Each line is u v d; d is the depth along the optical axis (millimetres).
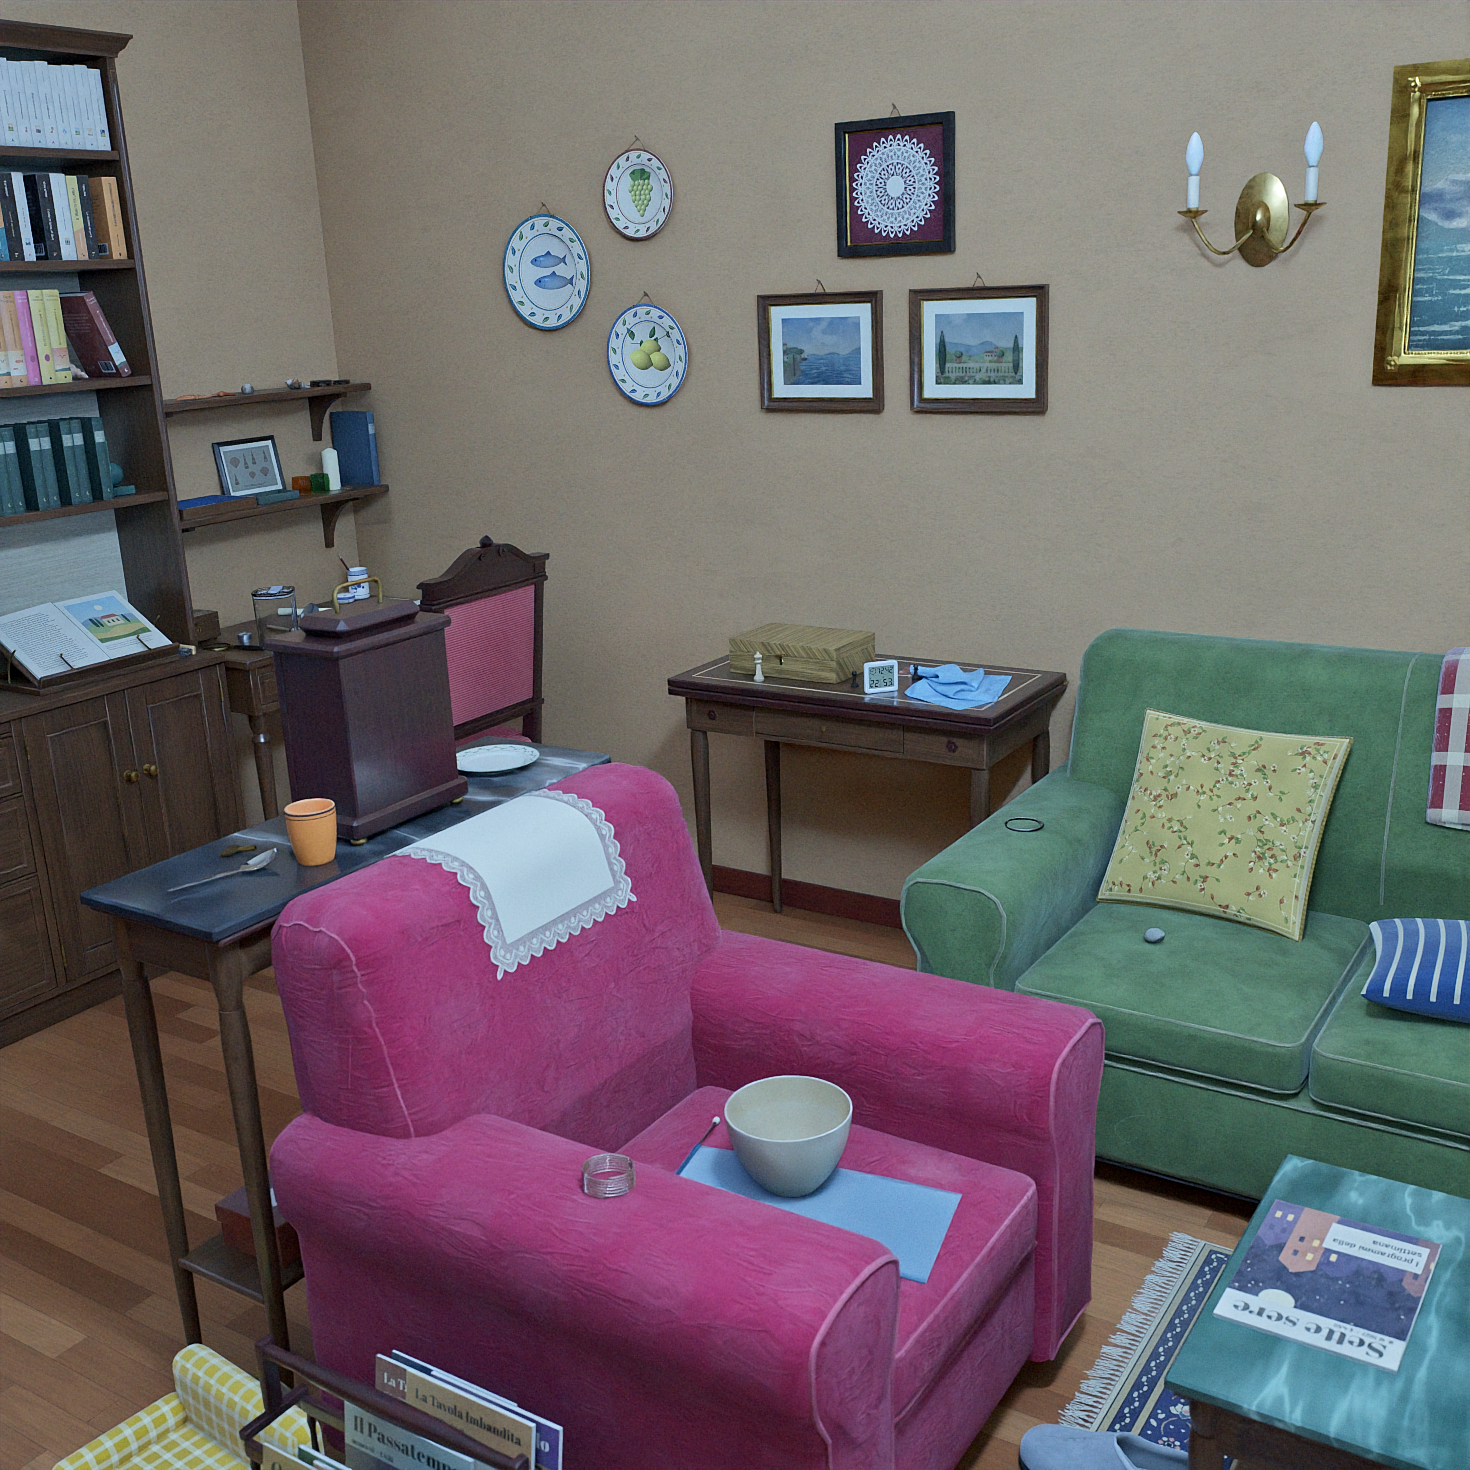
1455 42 2968
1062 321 3518
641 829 2537
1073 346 3519
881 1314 1823
